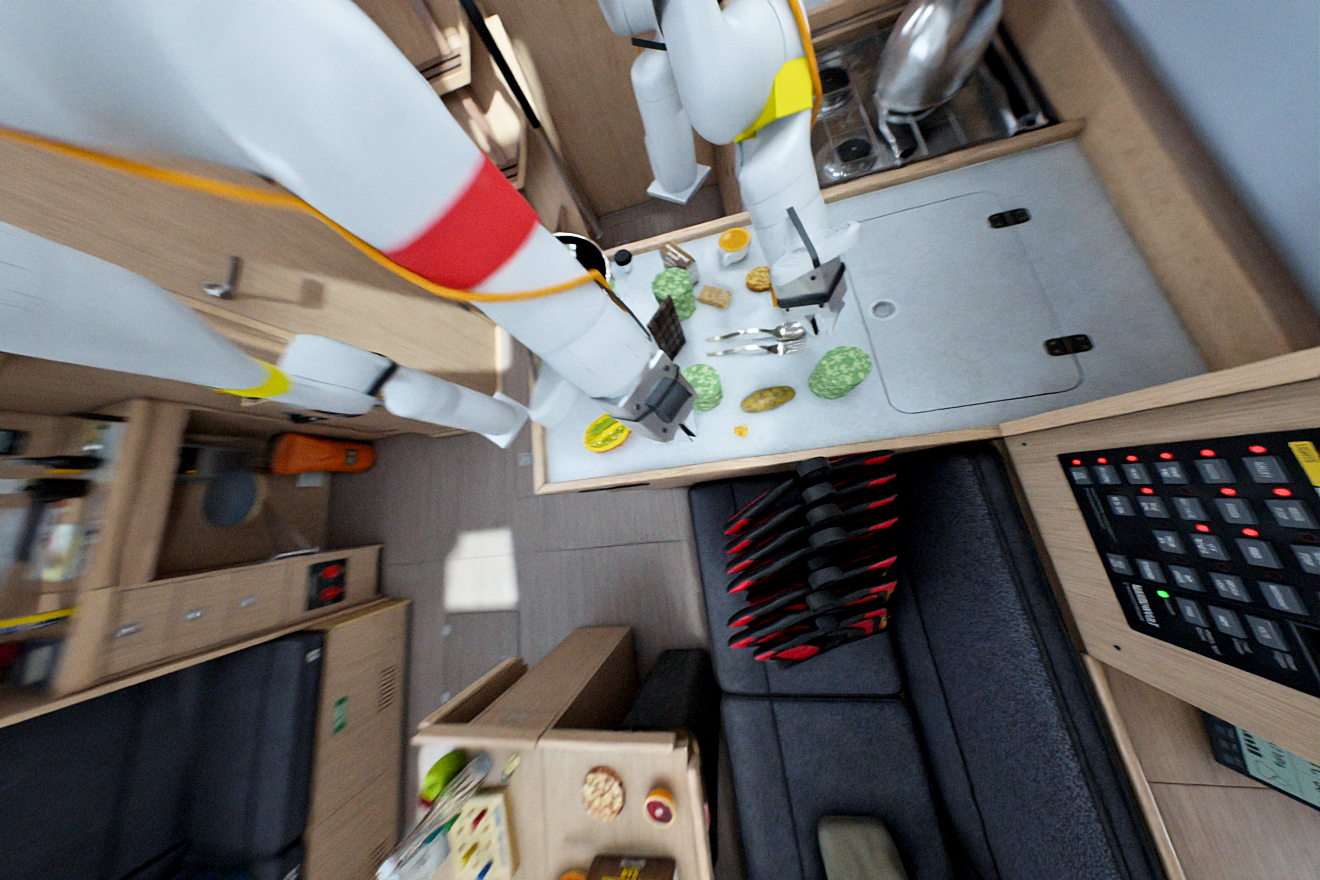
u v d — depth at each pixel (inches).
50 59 3.48
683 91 9.80
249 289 35.55
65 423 47.54
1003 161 22.30
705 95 9.28
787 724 33.29
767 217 12.25
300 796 46.37
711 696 45.84
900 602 30.98
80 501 42.88
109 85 3.88
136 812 44.59
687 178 26.30
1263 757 14.30
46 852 38.94
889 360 21.43
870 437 20.78
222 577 48.42
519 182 51.61
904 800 30.02
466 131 50.18
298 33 3.38
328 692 51.58
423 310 56.87
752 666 34.91
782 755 32.87
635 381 9.34
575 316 7.19
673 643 53.77
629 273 27.44
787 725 33.26
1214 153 18.37
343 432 68.79
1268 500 9.98
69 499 43.54
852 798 30.70
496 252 5.67
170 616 43.58
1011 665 19.12
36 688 36.54
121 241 28.16
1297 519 9.52
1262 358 15.87
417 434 74.68
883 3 27.41
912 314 21.68
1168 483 12.24
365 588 65.78
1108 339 18.96
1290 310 16.39
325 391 14.51
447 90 44.09
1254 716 11.34
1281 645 10.27
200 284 32.14
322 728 50.15
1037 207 21.24
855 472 21.20
